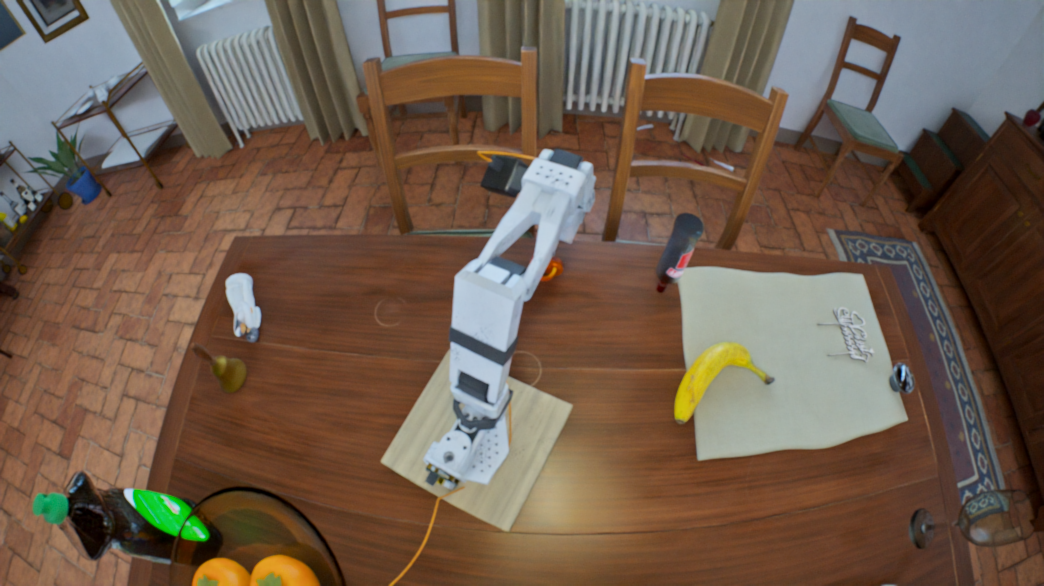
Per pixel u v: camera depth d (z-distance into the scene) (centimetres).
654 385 54.7
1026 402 93.9
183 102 169.5
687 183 186.4
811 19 141.9
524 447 49.4
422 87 83.9
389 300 62.8
